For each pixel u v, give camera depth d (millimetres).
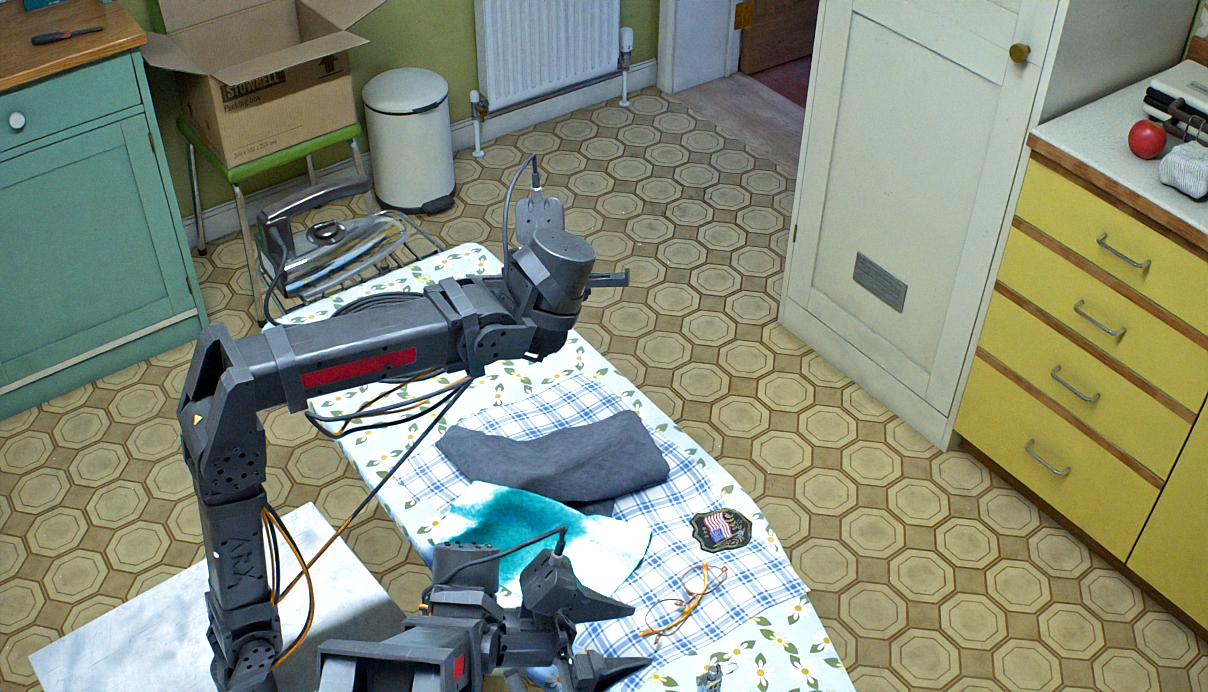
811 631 1206
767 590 1244
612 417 1424
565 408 1457
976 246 2302
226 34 2746
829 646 1192
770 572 1263
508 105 3642
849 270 2680
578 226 3299
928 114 2277
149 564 2323
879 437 2675
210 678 1179
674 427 1437
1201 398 1950
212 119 2571
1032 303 2213
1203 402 1953
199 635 1220
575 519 1270
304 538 1332
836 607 2299
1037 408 2307
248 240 2771
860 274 2647
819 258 2755
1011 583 2350
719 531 1307
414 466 1373
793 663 1175
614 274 1174
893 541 2434
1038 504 2508
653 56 3922
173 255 2686
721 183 3495
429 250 3194
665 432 1430
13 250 2411
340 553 1318
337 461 2570
